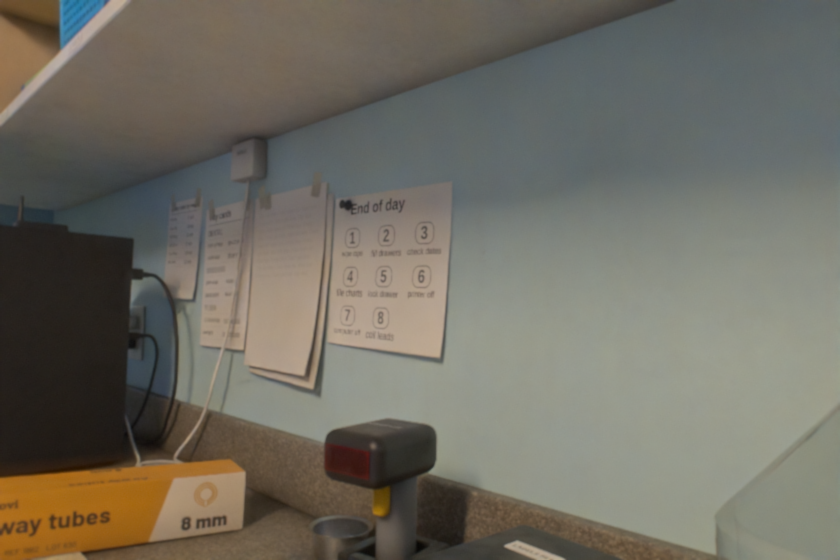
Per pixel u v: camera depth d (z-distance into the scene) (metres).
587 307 0.552
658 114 0.515
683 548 0.468
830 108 0.425
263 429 0.891
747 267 0.458
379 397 0.745
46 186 1.414
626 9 0.527
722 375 0.466
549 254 0.585
